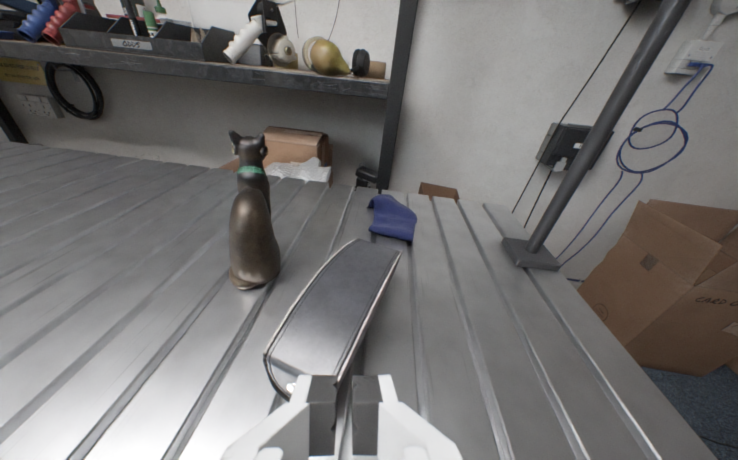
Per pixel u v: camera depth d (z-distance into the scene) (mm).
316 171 797
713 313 865
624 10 777
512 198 1142
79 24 719
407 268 330
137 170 514
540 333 262
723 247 1033
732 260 1000
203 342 221
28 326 219
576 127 884
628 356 248
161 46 676
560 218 1169
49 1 729
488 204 529
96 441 169
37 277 264
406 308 274
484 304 289
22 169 471
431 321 262
